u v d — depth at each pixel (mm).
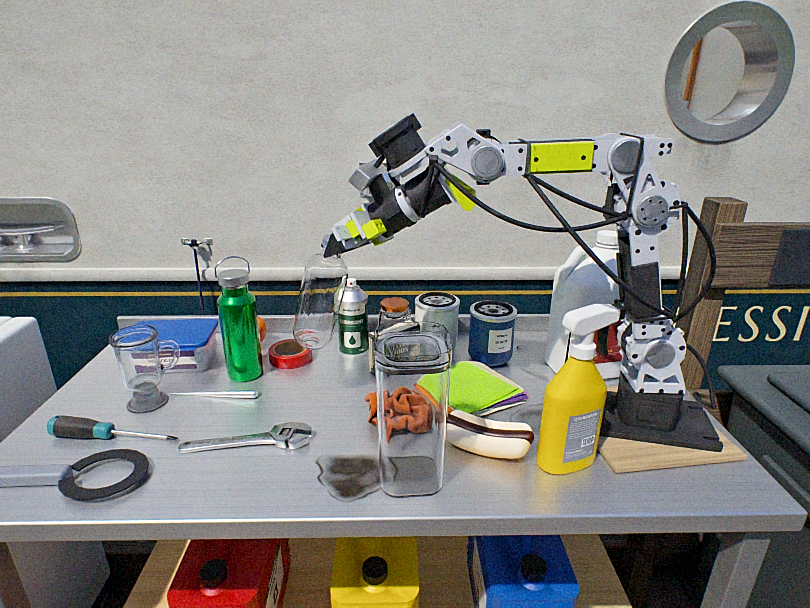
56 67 1352
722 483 747
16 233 1564
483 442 778
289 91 1386
